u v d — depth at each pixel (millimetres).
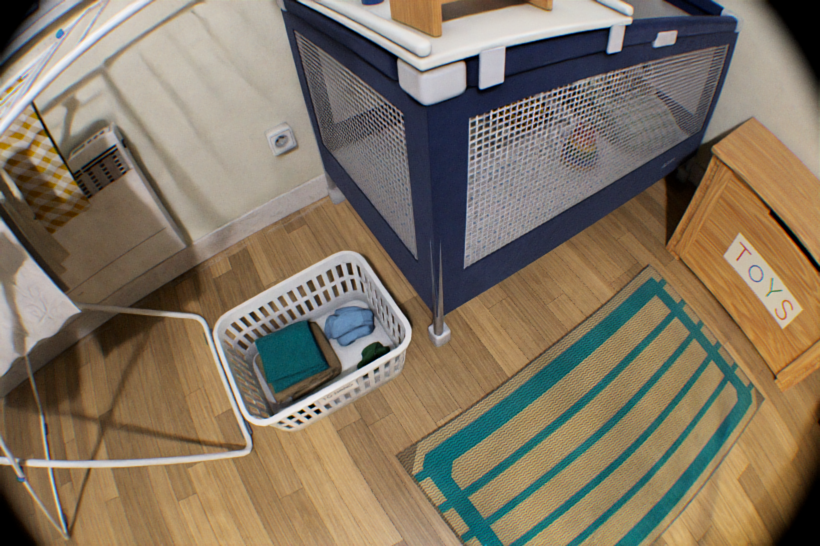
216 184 1136
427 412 977
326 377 1022
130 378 1073
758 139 828
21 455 901
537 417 937
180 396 1036
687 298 1065
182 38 765
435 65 440
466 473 881
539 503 820
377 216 975
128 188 876
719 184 849
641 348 998
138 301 1231
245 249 1305
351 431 964
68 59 193
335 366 1020
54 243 519
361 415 985
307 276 1013
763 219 754
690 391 906
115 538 784
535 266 1177
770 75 758
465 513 828
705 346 969
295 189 1307
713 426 839
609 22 509
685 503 744
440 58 435
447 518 825
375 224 1030
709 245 982
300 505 866
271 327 1063
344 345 1070
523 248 931
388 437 950
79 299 982
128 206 910
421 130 546
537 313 1095
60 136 721
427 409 981
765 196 708
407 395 1005
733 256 905
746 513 674
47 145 479
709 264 1010
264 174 1211
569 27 485
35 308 412
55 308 444
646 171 1033
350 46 577
